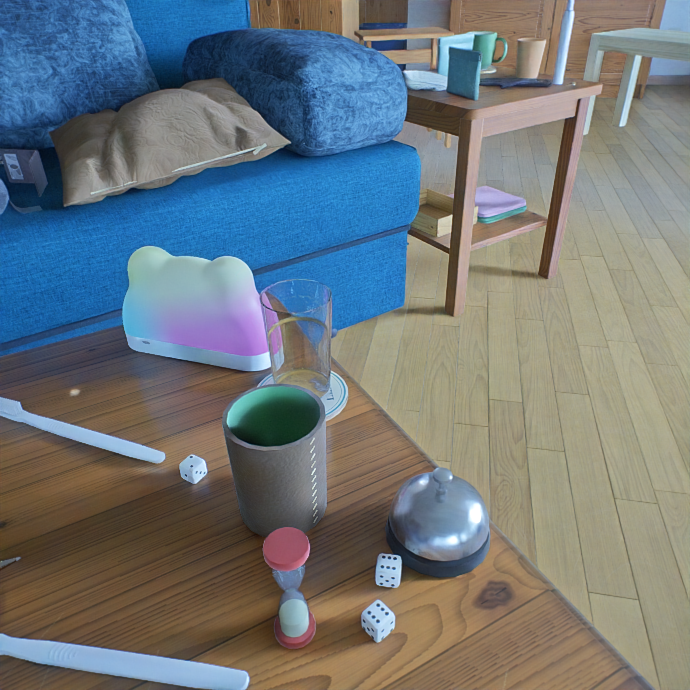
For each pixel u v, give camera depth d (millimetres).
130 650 368
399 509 413
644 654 816
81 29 1348
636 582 907
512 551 422
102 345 656
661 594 890
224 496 469
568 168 1559
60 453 514
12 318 977
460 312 1572
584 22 3534
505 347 1444
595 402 1264
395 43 4599
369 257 1420
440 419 1228
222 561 419
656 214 2131
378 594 395
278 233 1190
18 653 363
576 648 363
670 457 1125
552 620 378
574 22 3543
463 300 1556
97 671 354
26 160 1118
